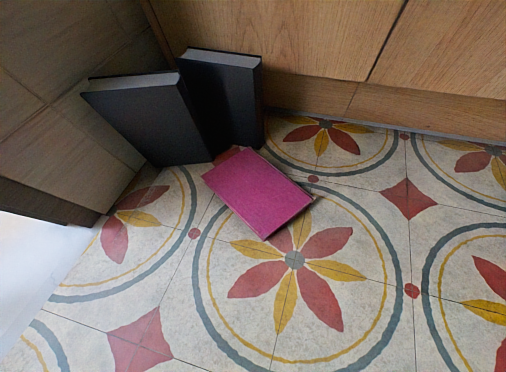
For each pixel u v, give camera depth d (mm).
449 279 329
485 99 388
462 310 307
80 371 281
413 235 367
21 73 238
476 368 273
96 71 315
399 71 329
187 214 399
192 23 343
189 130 360
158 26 363
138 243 371
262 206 371
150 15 349
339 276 335
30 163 268
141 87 275
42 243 370
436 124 463
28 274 343
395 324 300
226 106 377
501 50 273
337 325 301
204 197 417
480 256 346
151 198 419
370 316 306
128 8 336
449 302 313
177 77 291
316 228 378
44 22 245
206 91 358
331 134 500
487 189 412
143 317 312
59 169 303
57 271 346
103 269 349
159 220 393
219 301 321
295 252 357
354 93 447
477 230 369
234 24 328
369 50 312
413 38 285
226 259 353
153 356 287
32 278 340
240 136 451
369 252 354
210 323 306
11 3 217
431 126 471
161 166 456
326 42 317
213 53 323
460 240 361
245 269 344
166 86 277
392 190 415
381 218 385
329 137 495
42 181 286
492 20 249
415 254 350
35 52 244
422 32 276
